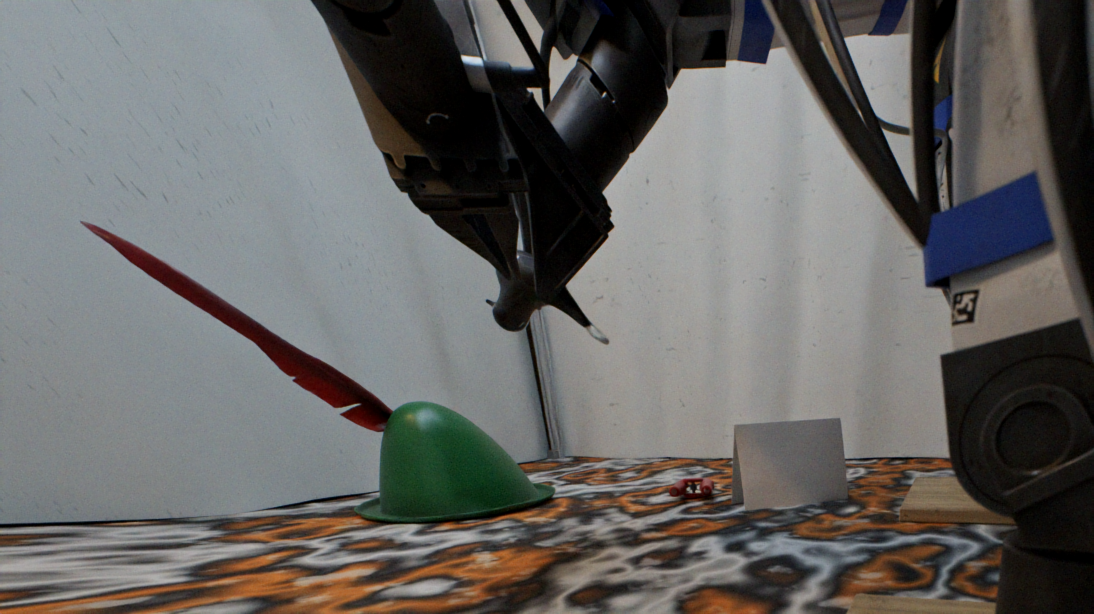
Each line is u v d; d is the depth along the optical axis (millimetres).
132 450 761
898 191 225
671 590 487
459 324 1149
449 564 580
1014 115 213
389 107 422
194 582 543
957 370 234
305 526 752
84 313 746
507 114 504
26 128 767
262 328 705
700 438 1295
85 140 789
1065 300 211
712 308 1196
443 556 608
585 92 540
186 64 868
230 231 850
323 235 946
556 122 539
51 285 736
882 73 1008
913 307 1106
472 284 1164
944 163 567
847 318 1131
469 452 784
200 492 796
